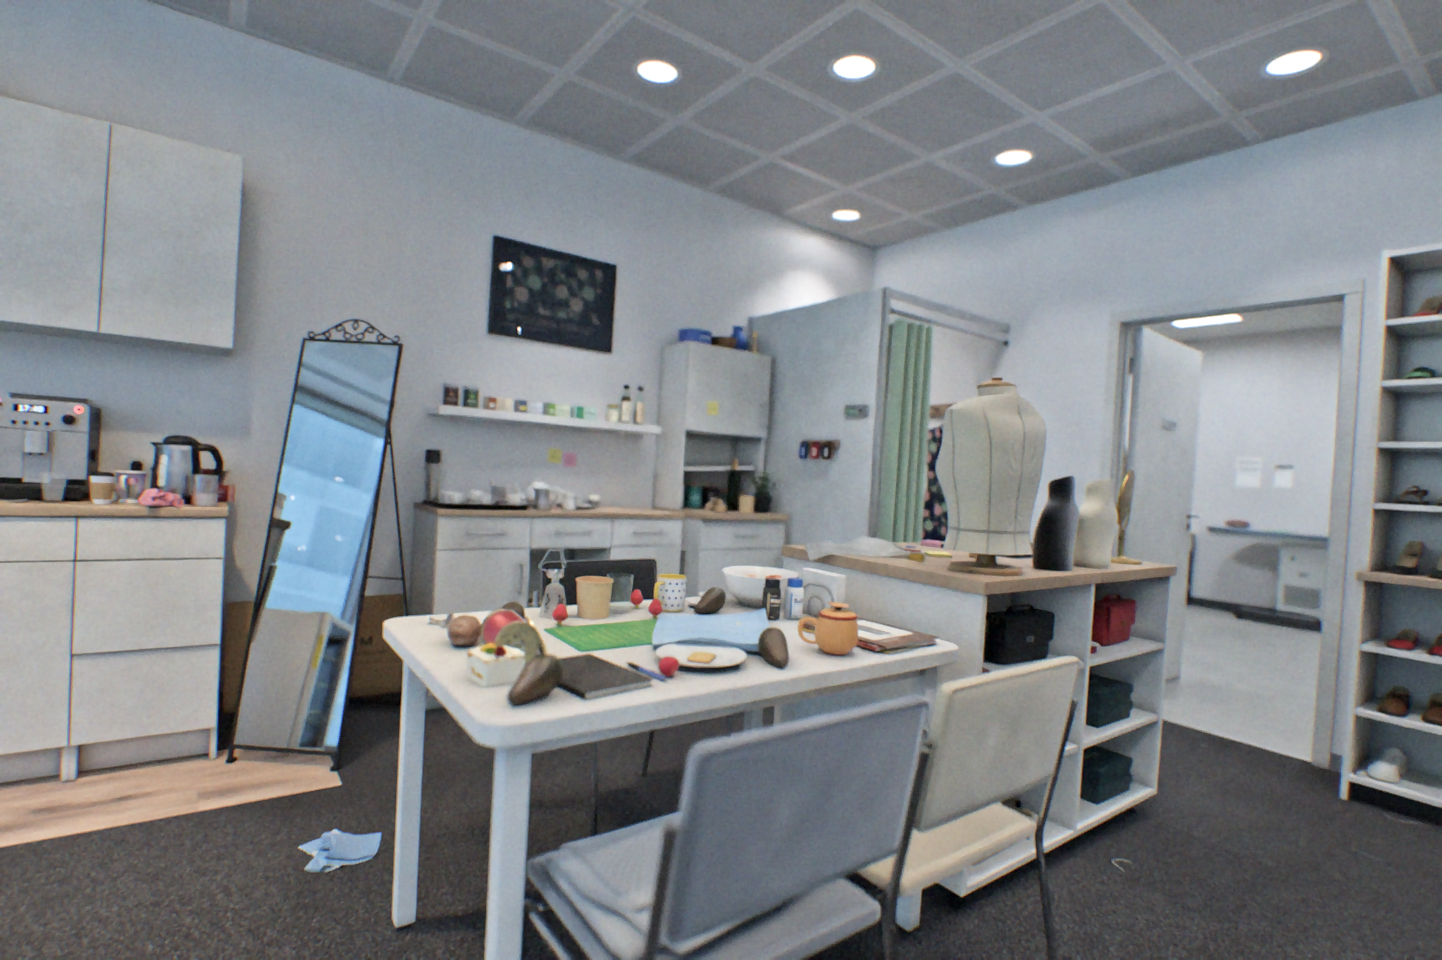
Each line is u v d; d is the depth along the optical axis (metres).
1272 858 2.236
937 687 1.913
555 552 3.844
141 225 2.517
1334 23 2.454
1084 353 3.973
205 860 1.889
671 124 3.526
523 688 1.144
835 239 5.014
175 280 2.584
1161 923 1.865
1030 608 2.176
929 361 3.802
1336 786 2.842
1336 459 3.043
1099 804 2.370
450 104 3.425
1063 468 4.045
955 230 4.700
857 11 2.582
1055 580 2.010
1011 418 1.933
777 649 1.473
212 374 2.914
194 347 2.729
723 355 4.092
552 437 3.821
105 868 1.818
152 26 2.738
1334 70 2.723
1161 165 3.630
